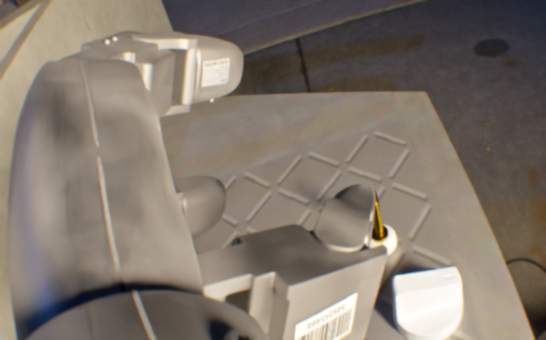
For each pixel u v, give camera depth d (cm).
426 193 38.3
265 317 11.3
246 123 51.3
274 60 222.1
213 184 21.9
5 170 40.5
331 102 49.6
